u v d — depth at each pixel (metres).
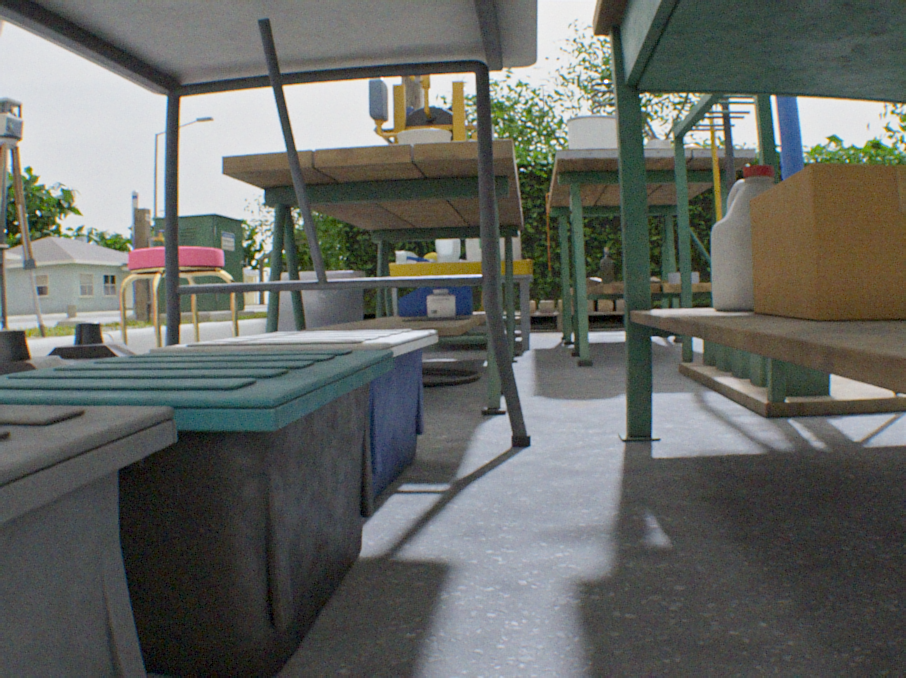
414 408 1.180
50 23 0.886
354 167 1.627
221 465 0.443
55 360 0.852
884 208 0.660
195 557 0.452
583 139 2.692
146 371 0.559
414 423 1.187
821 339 0.429
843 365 0.384
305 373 0.554
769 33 0.946
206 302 5.800
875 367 0.342
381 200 1.840
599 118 2.671
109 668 0.326
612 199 3.790
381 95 1.934
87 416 0.349
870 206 0.663
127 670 0.334
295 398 0.464
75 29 0.955
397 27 1.118
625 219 1.301
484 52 1.259
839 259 0.671
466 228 3.109
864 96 1.236
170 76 1.287
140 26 1.011
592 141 2.680
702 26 0.939
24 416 0.325
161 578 0.457
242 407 0.421
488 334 1.718
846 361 0.379
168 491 0.447
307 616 0.554
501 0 1.013
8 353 0.794
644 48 1.070
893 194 0.658
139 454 0.341
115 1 0.897
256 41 1.141
